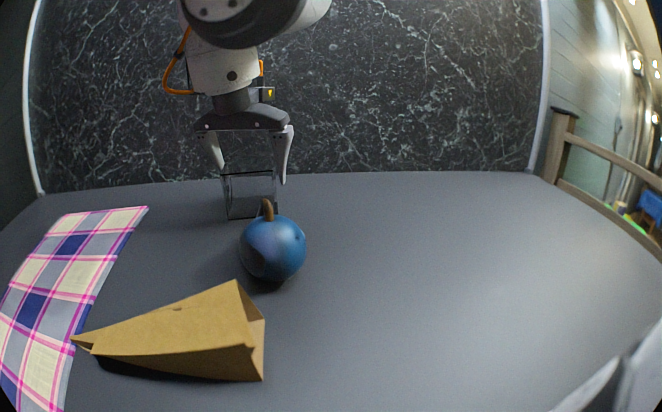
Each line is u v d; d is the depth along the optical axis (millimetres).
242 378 132
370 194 449
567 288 198
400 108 511
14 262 115
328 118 492
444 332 180
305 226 340
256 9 108
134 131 400
